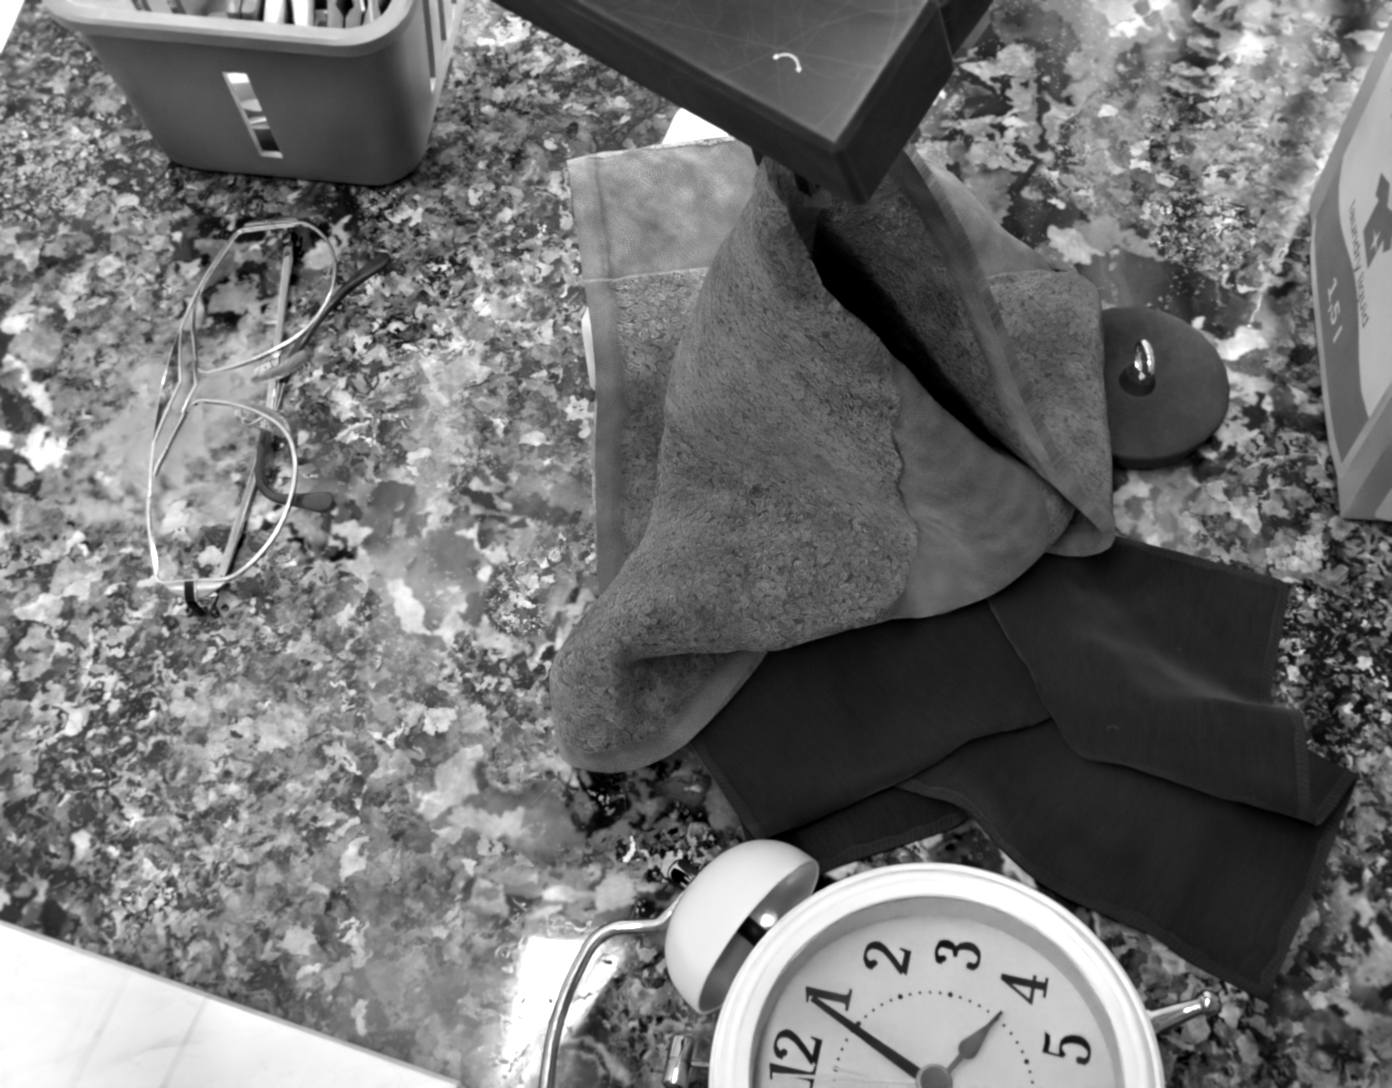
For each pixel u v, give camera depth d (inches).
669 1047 16.97
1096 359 20.86
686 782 19.57
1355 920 18.71
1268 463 21.45
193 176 23.88
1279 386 21.99
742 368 18.07
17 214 23.60
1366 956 18.52
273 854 19.24
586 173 20.88
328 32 20.60
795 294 16.49
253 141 22.97
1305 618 20.43
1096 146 23.90
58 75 24.80
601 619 18.91
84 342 22.58
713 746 19.63
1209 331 22.40
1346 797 19.25
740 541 19.81
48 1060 17.49
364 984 18.53
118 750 19.85
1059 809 19.30
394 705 20.07
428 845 19.26
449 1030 18.29
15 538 21.20
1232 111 24.17
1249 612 20.43
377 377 22.25
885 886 16.46
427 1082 17.34
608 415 20.49
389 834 19.33
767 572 19.51
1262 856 19.01
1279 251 23.00
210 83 21.88
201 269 23.11
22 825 19.44
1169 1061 18.03
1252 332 22.39
